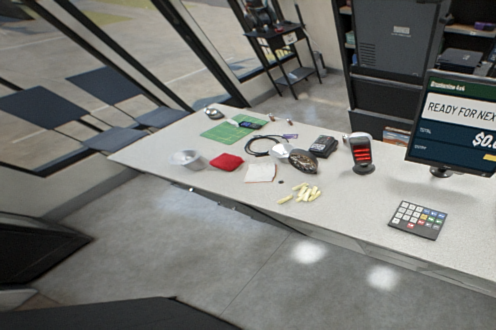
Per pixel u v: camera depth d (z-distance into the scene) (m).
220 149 0.707
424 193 0.618
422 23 0.982
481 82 0.352
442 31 1.140
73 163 1.486
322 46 2.822
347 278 1.339
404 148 0.742
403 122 1.516
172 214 1.585
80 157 1.503
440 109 0.414
